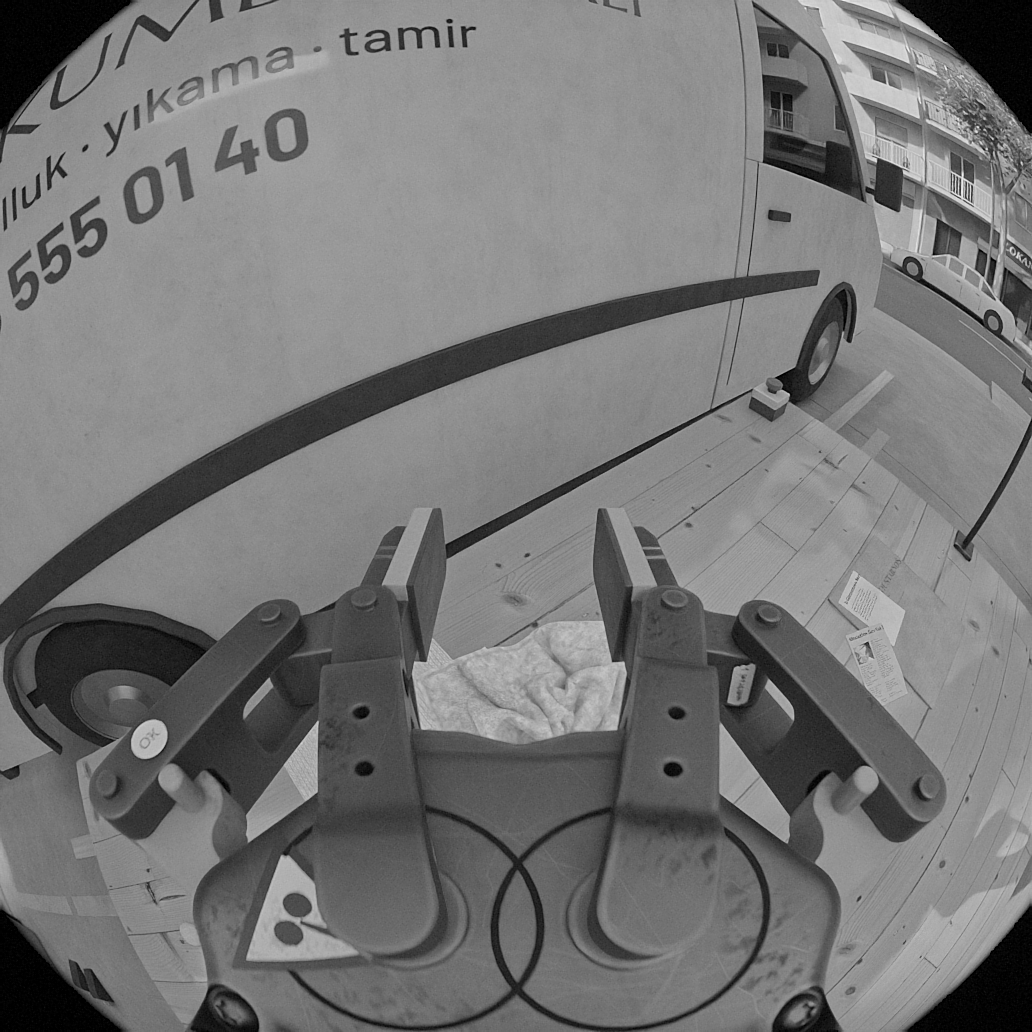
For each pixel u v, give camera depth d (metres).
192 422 0.629
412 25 0.356
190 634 0.845
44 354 0.359
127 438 0.557
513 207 0.718
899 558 0.596
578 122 0.637
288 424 0.742
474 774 0.052
